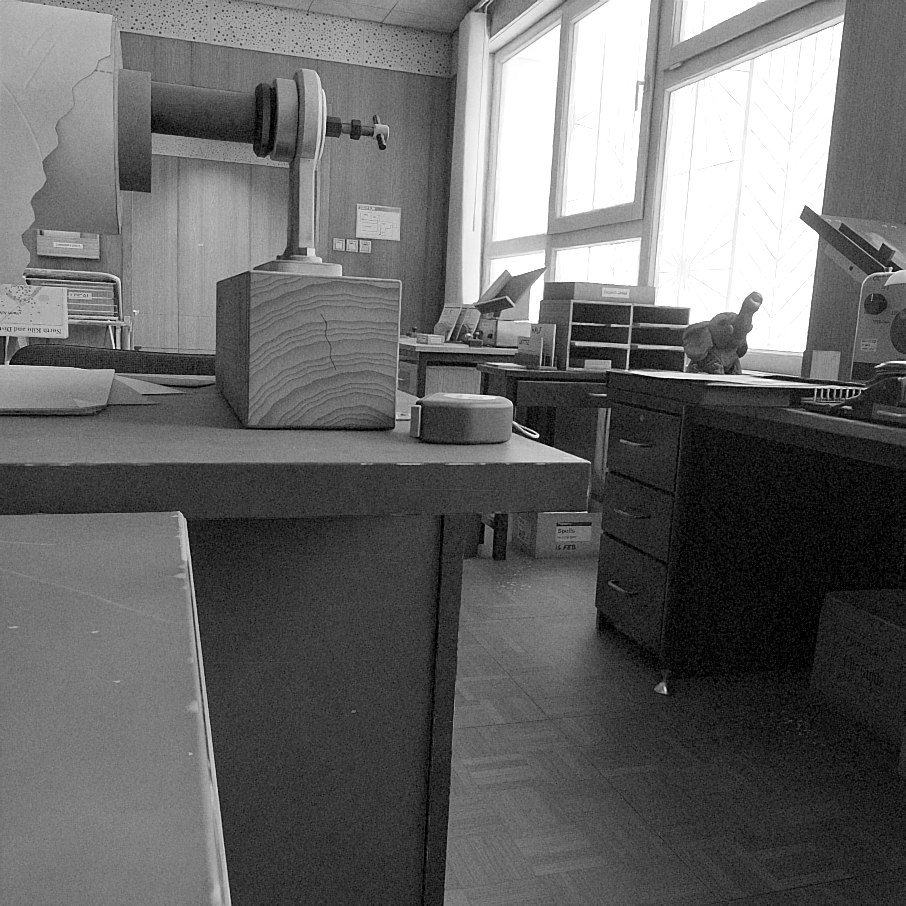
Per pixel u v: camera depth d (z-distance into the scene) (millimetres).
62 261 5664
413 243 6350
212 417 613
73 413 576
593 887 1356
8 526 373
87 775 182
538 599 2747
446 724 701
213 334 10628
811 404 1606
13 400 619
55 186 587
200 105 641
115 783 179
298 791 676
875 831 1551
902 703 1853
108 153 581
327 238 6144
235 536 628
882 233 2258
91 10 5468
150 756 191
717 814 1579
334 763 681
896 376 1515
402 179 6249
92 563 327
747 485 2144
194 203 10317
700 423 1952
